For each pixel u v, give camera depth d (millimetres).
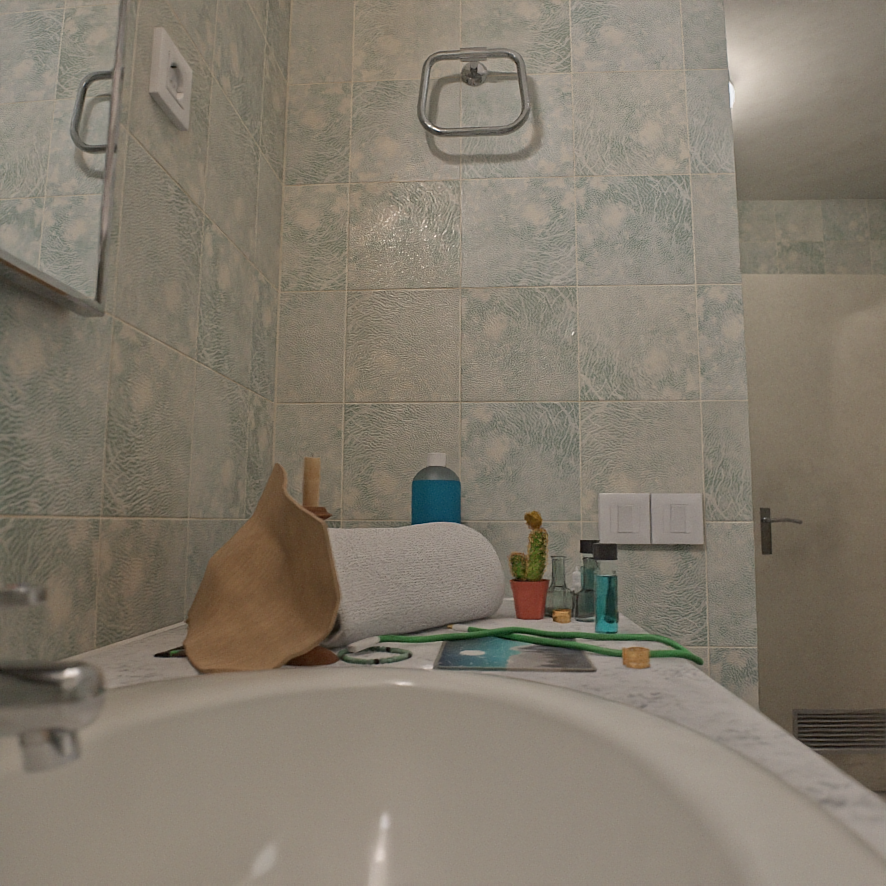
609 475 1194
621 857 353
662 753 361
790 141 2610
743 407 1189
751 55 2122
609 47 1284
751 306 2824
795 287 2825
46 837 347
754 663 1140
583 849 384
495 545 1195
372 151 1295
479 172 1274
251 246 1132
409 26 1320
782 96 2329
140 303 772
